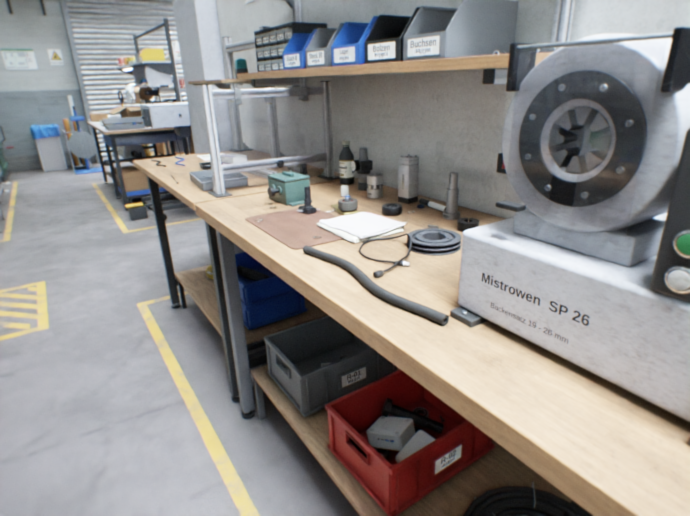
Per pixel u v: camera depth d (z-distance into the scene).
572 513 1.105
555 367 0.636
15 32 7.117
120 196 5.691
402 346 0.696
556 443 0.505
